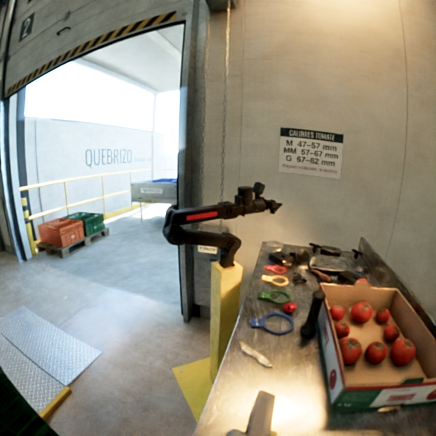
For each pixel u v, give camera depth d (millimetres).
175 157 9965
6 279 2109
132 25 1223
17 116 2560
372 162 1214
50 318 1658
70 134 4245
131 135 6519
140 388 1183
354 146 1221
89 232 3472
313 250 1138
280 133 1331
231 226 1621
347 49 1009
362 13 869
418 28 769
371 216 1320
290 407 359
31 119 3099
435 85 882
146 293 2277
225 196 1566
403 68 928
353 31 945
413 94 968
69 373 1143
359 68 1034
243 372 457
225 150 1465
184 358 1483
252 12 1075
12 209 2420
